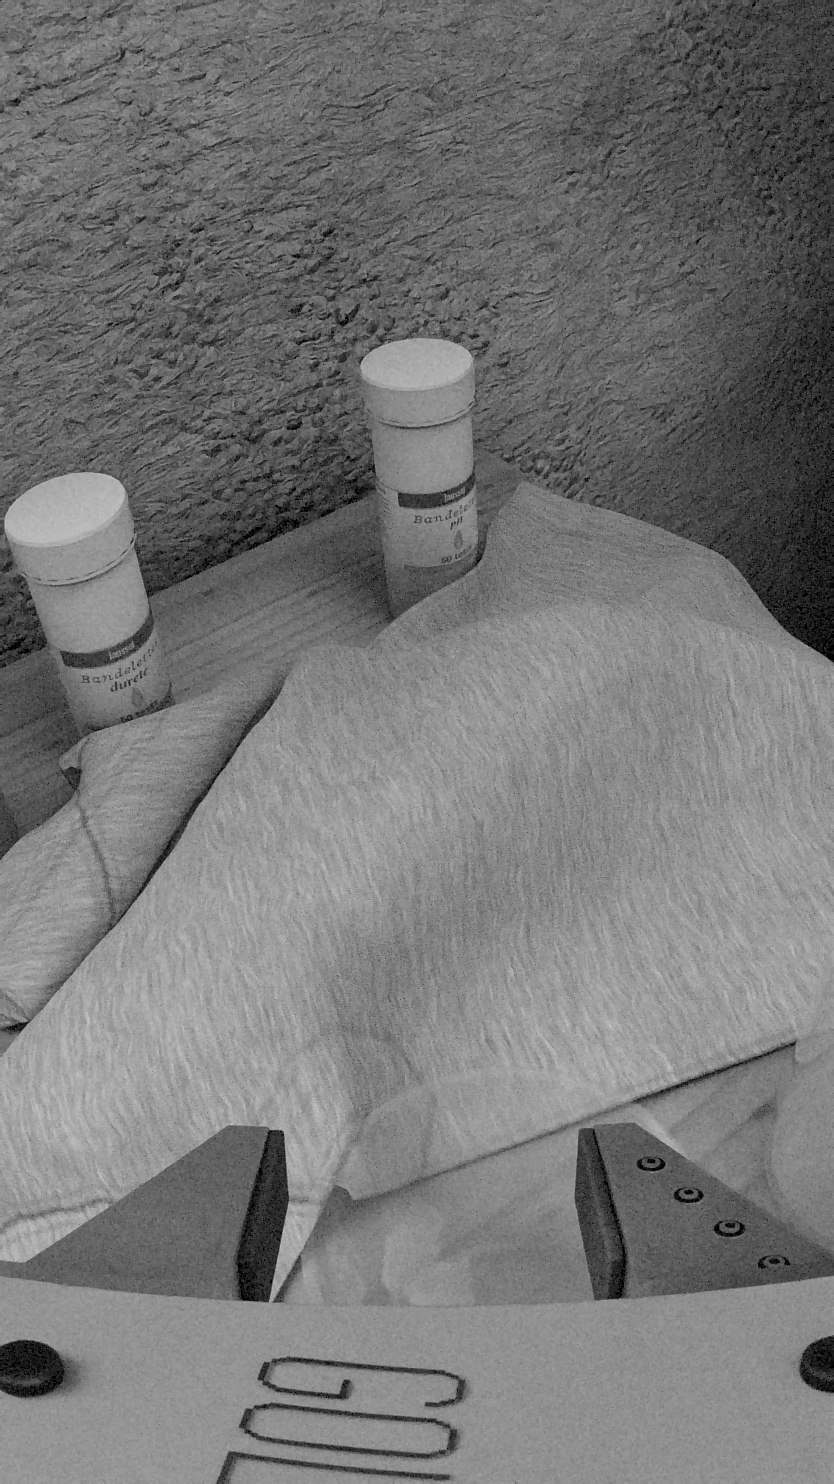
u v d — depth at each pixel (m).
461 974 0.285
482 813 0.293
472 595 0.396
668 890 0.312
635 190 0.510
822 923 0.300
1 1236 0.242
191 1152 0.139
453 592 0.390
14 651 0.423
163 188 0.361
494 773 0.299
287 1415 0.073
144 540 0.433
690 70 0.486
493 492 0.471
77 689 0.330
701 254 0.558
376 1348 0.082
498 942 0.292
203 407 0.422
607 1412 0.072
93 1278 0.105
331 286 0.432
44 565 0.297
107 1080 0.248
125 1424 0.070
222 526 0.453
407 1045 0.271
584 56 0.444
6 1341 0.079
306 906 0.268
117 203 0.355
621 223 0.518
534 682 0.317
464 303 0.474
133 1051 0.252
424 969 0.279
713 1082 0.271
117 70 0.331
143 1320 0.084
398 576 0.393
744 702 0.335
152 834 0.316
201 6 0.334
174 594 0.435
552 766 0.307
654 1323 0.083
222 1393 0.075
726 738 0.333
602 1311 0.086
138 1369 0.077
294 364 0.438
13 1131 0.247
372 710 0.329
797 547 0.764
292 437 0.450
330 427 0.459
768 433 0.673
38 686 0.401
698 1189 0.127
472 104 0.422
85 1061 0.253
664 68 0.475
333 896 0.271
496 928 0.292
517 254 0.483
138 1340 0.081
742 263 0.574
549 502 0.456
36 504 0.306
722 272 0.570
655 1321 0.084
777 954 0.295
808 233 0.589
